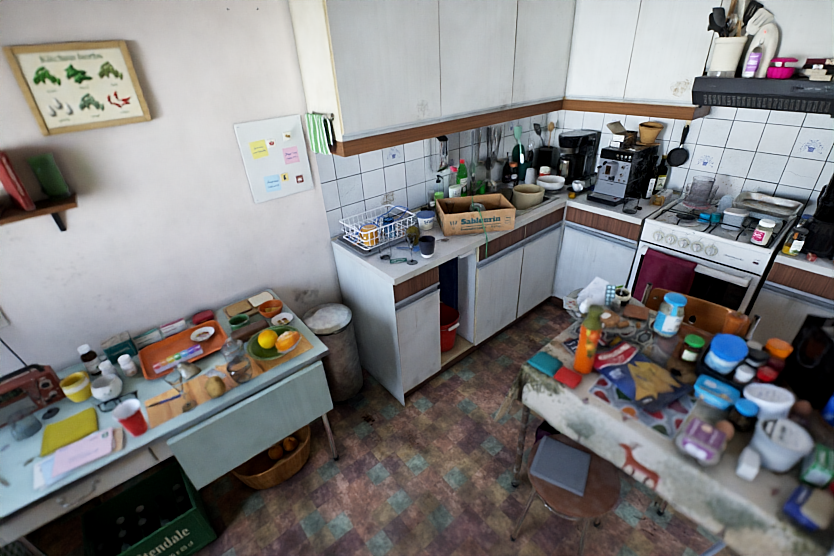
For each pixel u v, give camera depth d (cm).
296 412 153.6
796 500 85.8
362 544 158.0
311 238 206.0
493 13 188.4
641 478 112.4
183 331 168.1
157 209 154.7
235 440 139.3
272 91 166.3
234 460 142.3
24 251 132.0
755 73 164.9
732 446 103.3
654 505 163.8
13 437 124.0
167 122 146.0
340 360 208.2
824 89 147.6
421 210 242.1
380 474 185.0
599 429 118.8
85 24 120.9
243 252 184.8
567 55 238.2
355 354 217.1
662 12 194.3
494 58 200.0
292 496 177.5
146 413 131.0
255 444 146.0
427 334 208.5
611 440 116.5
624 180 229.0
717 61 174.1
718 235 193.3
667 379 123.3
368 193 218.9
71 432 123.9
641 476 112.2
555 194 260.1
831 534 82.1
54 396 134.4
